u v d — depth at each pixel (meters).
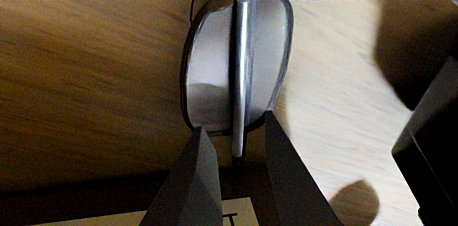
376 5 0.155
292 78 0.168
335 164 0.209
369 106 0.188
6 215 0.164
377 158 0.214
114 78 0.150
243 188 0.185
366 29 0.161
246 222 0.175
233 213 0.177
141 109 0.161
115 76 0.150
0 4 0.125
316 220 0.097
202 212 0.120
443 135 0.155
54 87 0.147
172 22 0.141
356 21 0.157
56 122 0.156
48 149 0.164
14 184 0.171
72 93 0.150
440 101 0.155
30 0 0.126
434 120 0.158
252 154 0.191
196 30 0.132
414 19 0.163
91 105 0.155
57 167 0.170
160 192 0.116
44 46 0.137
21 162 0.165
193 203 0.116
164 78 0.155
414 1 0.158
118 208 0.172
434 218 0.161
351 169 0.215
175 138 0.175
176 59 0.151
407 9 0.159
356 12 0.155
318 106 0.181
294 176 0.108
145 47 0.145
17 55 0.137
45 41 0.136
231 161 0.191
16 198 0.169
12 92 0.145
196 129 0.130
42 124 0.156
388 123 0.198
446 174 0.155
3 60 0.137
